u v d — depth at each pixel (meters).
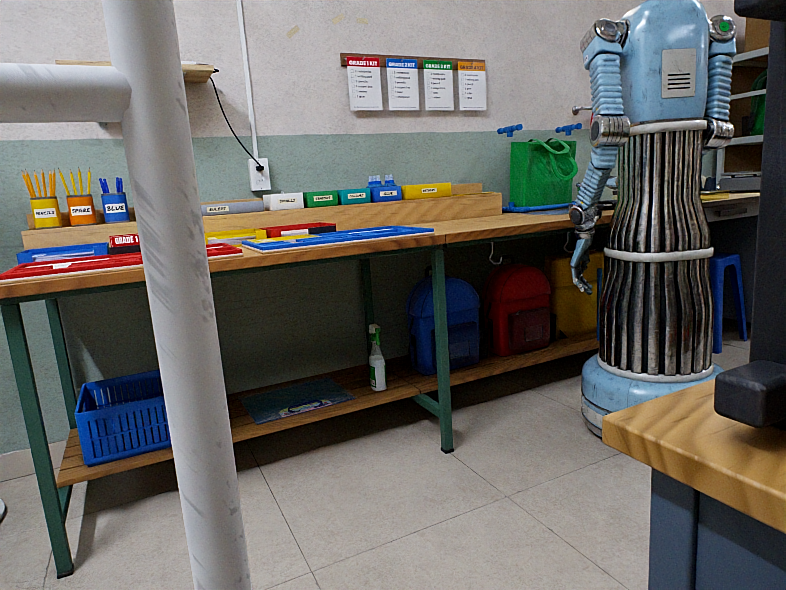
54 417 1.884
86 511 1.619
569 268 2.396
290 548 1.383
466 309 2.122
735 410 0.311
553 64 2.633
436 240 1.630
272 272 2.156
